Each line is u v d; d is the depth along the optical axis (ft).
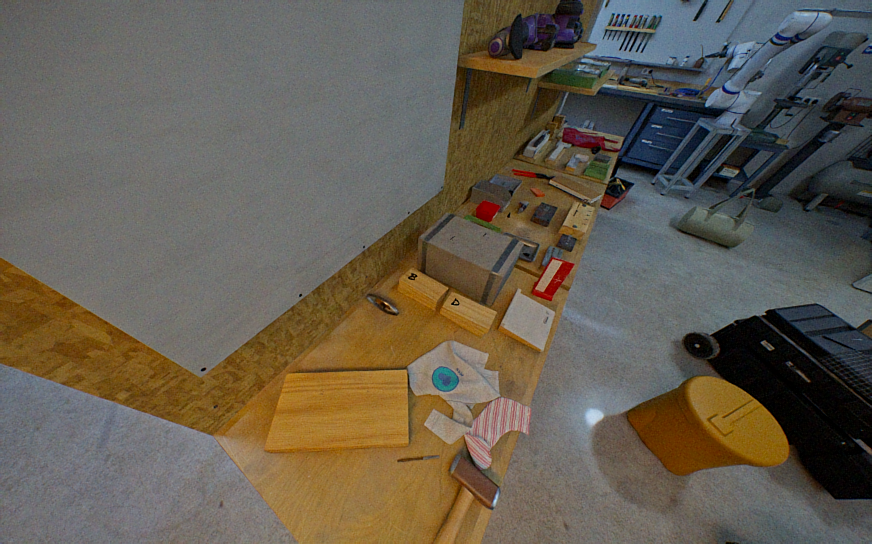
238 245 1.208
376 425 1.808
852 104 8.364
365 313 2.604
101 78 0.695
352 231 1.853
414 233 3.126
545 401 4.841
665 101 9.788
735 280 7.274
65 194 0.731
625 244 8.211
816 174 9.864
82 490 3.747
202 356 1.306
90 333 1.048
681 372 5.337
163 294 1.041
